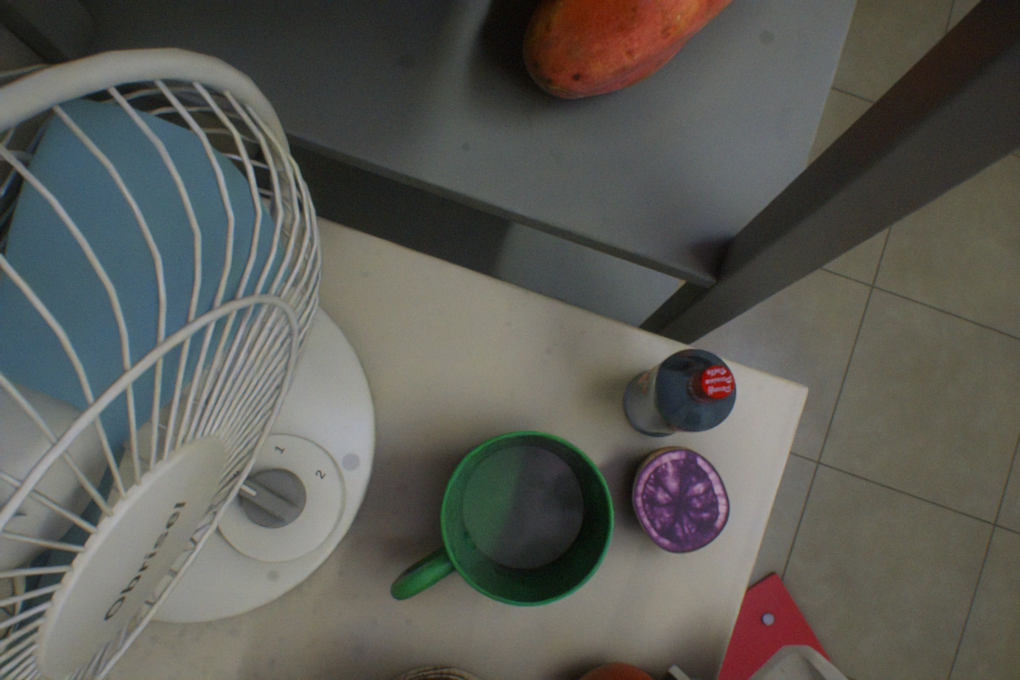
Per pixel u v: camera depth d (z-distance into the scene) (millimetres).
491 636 507
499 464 514
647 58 445
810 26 509
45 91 169
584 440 521
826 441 1377
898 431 1380
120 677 503
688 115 503
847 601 1349
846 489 1369
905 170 281
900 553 1358
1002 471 1374
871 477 1371
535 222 502
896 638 1343
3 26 473
